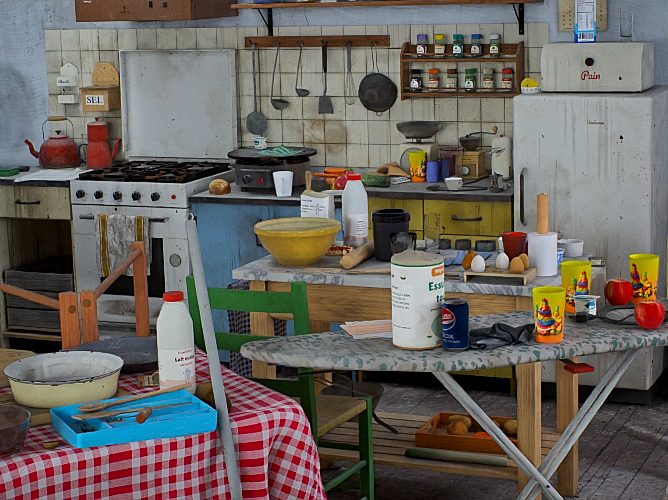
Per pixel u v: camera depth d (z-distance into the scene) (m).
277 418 3.518
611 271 6.014
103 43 7.447
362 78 6.941
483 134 6.760
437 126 6.669
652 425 5.907
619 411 6.097
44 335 7.251
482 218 6.237
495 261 4.955
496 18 6.647
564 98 5.967
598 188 5.975
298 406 3.587
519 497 4.081
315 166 7.113
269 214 6.622
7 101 7.736
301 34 7.022
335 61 6.979
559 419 5.108
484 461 4.816
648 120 5.852
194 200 6.733
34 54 7.621
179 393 3.611
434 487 5.279
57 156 7.408
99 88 7.350
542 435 5.101
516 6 6.602
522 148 6.068
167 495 3.406
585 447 5.660
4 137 7.783
